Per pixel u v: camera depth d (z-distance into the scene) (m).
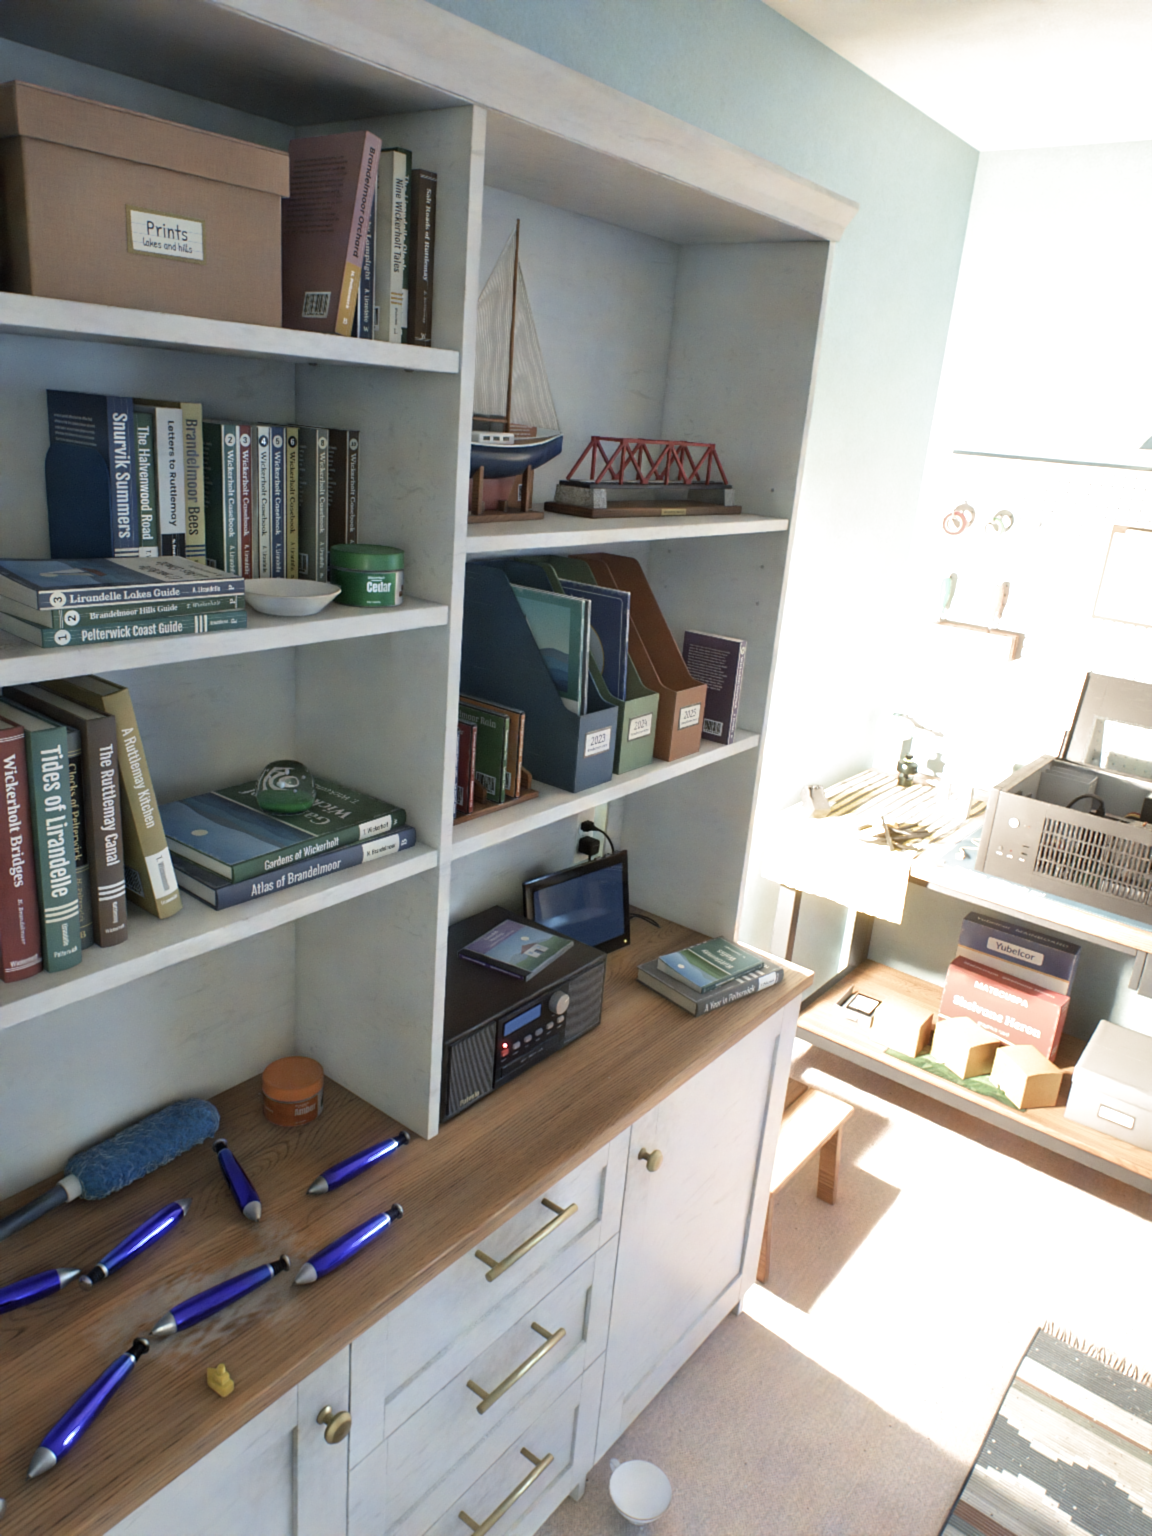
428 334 1.161
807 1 1.877
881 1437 1.990
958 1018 2.833
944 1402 2.074
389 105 1.107
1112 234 2.611
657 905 2.153
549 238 1.596
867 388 2.594
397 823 1.313
